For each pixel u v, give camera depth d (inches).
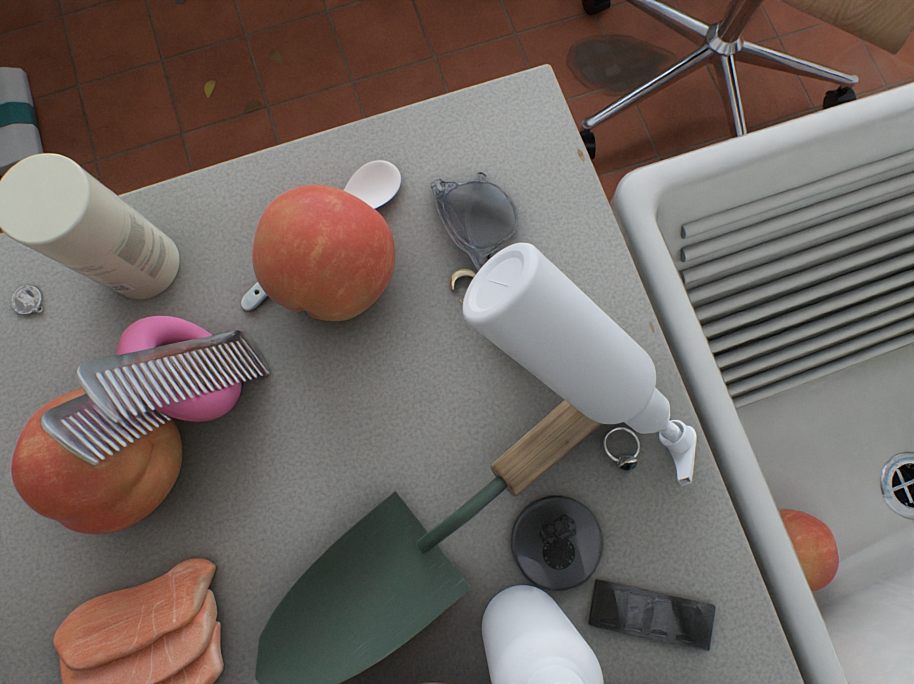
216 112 55.59
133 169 54.39
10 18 57.11
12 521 14.83
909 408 27.32
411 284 16.17
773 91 57.13
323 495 15.11
